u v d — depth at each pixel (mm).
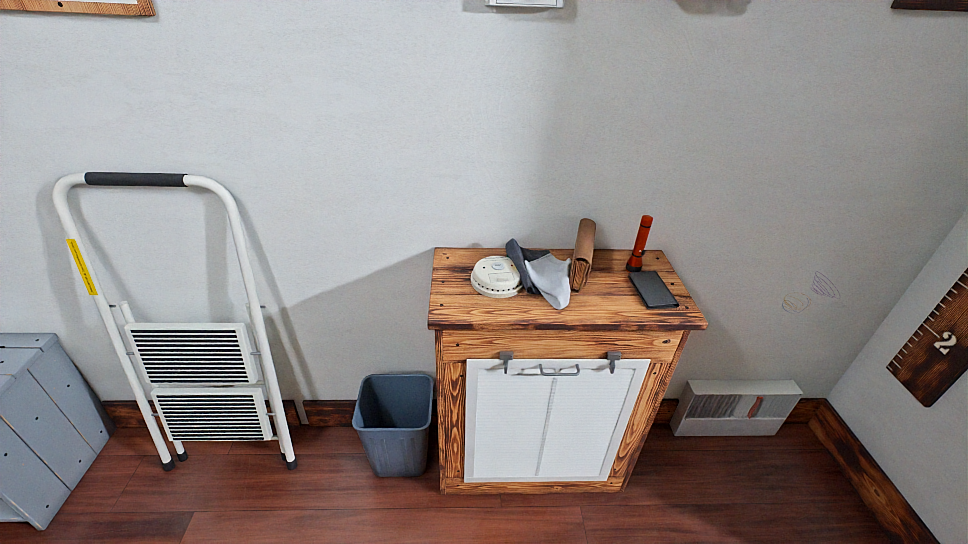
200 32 908
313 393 1564
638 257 1128
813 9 917
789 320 1429
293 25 906
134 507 1405
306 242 1205
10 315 1320
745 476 1556
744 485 1530
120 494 1435
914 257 1297
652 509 1454
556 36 932
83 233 1168
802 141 1082
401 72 963
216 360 1296
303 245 1210
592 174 1115
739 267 1299
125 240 1184
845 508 1478
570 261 1107
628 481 1527
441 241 1216
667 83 993
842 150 1098
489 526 1395
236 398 1366
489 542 1358
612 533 1391
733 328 1442
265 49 929
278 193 1119
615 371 1133
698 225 1211
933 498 1286
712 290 1346
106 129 1015
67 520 1368
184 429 1416
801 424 1735
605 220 1193
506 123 1034
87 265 1158
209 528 1363
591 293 1084
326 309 1344
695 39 943
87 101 978
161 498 1430
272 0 879
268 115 1007
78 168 1066
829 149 1096
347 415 1619
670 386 1601
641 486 1515
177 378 1324
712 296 1360
